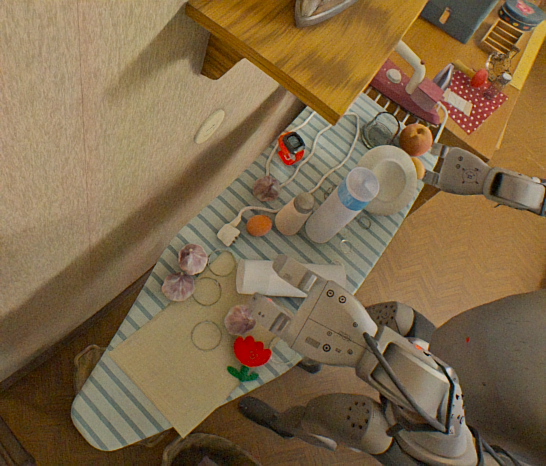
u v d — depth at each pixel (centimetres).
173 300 75.7
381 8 52.3
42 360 137.4
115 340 71.6
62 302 105.1
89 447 118.5
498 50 120.6
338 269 71.4
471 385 53.5
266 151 95.6
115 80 53.6
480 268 145.3
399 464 66.0
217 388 64.3
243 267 74.7
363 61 46.5
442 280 143.9
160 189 95.8
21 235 63.3
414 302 139.8
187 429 60.3
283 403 123.1
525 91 202.9
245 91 94.3
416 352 34.2
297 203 76.0
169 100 68.4
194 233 84.3
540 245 149.8
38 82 44.0
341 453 112.4
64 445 119.0
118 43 49.2
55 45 42.3
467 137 103.9
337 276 70.2
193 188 117.3
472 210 161.4
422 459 36.9
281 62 46.9
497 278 142.5
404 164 80.7
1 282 70.1
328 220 74.3
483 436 52.6
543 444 45.5
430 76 119.1
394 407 38.6
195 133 87.7
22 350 115.1
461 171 65.9
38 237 67.8
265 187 85.7
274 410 118.7
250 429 118.8
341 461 111.3
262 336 69.7
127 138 66.5
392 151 82.6
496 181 63.2
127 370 67.7
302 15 49.3
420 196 125.1
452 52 125.3
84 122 54.8
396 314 81.6
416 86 97.3
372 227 81.2
